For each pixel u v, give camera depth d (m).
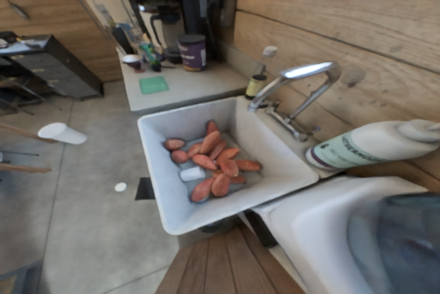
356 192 0.218
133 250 0.885
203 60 0.557
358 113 0.279
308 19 0.281
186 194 0.522
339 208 0.201
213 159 0.655
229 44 0.559
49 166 1.263
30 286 0.791
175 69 0.609
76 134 1.336
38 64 1.309
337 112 0.314
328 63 0.197
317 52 0.294
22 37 1.379
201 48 0.505
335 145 0.269
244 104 0.497
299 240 0.182
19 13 1.237
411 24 0.181
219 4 0.429
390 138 0.193
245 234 0.764
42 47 1.203
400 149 0.190
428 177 0.232
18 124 1.604
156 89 0.509
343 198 0.212
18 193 1.116
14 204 1.065
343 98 0.290
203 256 0.673
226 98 0.542
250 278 0.428
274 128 0.424
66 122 1.615
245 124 0.555
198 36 0.501
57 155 1.335
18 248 0.898
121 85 2.095
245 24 0.440
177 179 0.512
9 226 0.975
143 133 0.419
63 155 1.334
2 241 0.922
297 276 0.287
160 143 0.551
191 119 0.564
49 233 0.946
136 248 0.891
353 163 0.259
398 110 0.227
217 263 0.572
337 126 0.329
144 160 1.289
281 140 0.395
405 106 0.218
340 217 0.194
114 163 1.274
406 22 0.183
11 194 1.112
